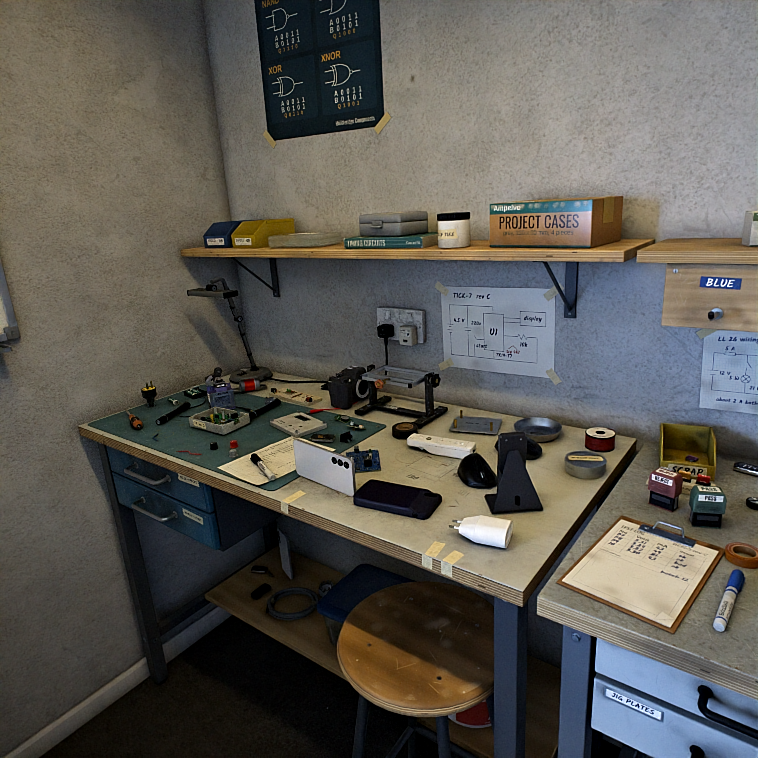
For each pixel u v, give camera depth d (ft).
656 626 2.344
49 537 5.043
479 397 4.860
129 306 5.343
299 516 3.465
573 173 3.908
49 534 5.040
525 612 2.874
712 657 2.182
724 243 3.204
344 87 4.810
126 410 5.193
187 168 5.626
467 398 4.936
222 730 5.348
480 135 4.224
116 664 5.744
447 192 4.511
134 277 5.344
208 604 6.589
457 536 3.055
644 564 2.713
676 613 2.394
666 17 3.358
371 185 4.922
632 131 3.626
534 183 4.085
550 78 3.829
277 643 6.365
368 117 4.751
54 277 4.785
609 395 4.184
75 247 4.887
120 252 5.205
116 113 5.008
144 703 5.698
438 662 3.340
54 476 5.006
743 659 2.164
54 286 4.795
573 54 3.706
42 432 4.877
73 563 5.249
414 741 4.522
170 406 5.364
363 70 4.657
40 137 4.560
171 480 4.481
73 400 5.048
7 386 4.614
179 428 4.807
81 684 5.473
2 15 4.249
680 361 3.831
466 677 3.220
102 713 5.614
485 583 2.729
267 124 5.435
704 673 2.196
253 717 5.463
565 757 2.881
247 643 6.393
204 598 6.215
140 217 5.311
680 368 3.843
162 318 5.631
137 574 5.497
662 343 3.868
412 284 4.951
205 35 5.587
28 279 4.630
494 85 4.063
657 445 3.953
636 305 3.900
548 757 4.174
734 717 2.285
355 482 3.502
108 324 5.207
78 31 4.676
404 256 4.058
